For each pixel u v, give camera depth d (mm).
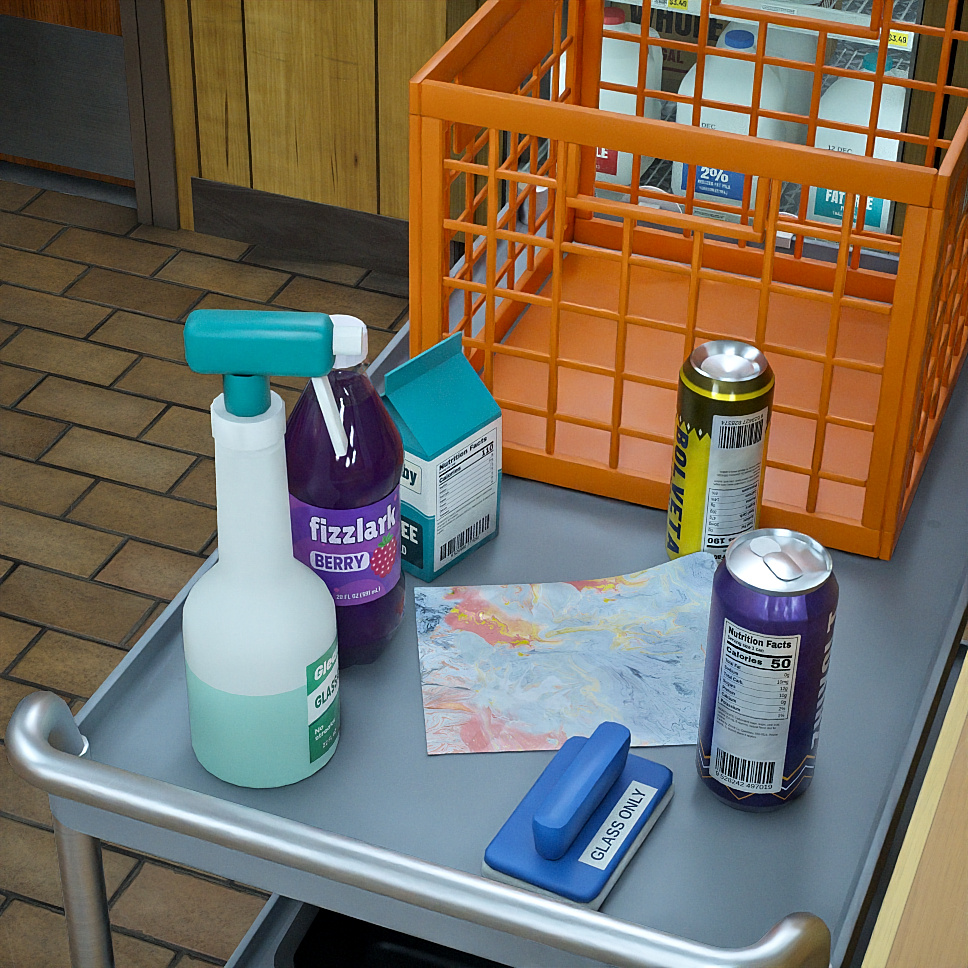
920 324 1270
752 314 1616
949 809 995
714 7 1557
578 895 1117
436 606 1335
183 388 3110
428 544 1337
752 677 1128
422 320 1398
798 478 1441
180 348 3200
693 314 1324
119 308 3292
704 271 1306
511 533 1401
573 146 1289
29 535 2813
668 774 1191
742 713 1144
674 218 1291
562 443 1470
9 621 2667
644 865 1157
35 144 3617
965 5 2796
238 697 1159
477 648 1302
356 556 1224
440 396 1322
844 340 1588
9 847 2347
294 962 1432
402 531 1347
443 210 1352
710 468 1295
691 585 1335
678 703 1264
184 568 2761
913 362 1286
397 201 3319
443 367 1332
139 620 2673
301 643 1150
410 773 1213
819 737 1244
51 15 3465
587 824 1158
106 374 3138
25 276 3367
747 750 1157
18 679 2577
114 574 2748
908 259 1250
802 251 1692
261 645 1141
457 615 1328
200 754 1205
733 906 1134
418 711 1256
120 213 3543
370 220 3352
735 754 1162
